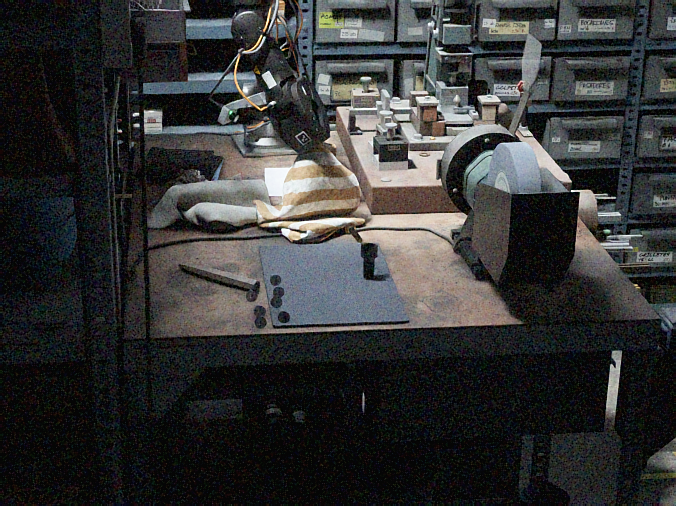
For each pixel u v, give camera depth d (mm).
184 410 2811
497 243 2181
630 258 4033
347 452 2790
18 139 2004
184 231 2554
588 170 4348
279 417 3252
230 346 2145
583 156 3888
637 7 3752
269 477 3012
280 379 2818
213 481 3098
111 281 2074
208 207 2540
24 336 2122
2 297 2259
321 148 2515
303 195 2533
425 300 2273
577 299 2286
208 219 2534
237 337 2141
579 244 2522
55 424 2411
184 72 2498
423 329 2177
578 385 2437
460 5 2868
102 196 2020
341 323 2172
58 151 2016
